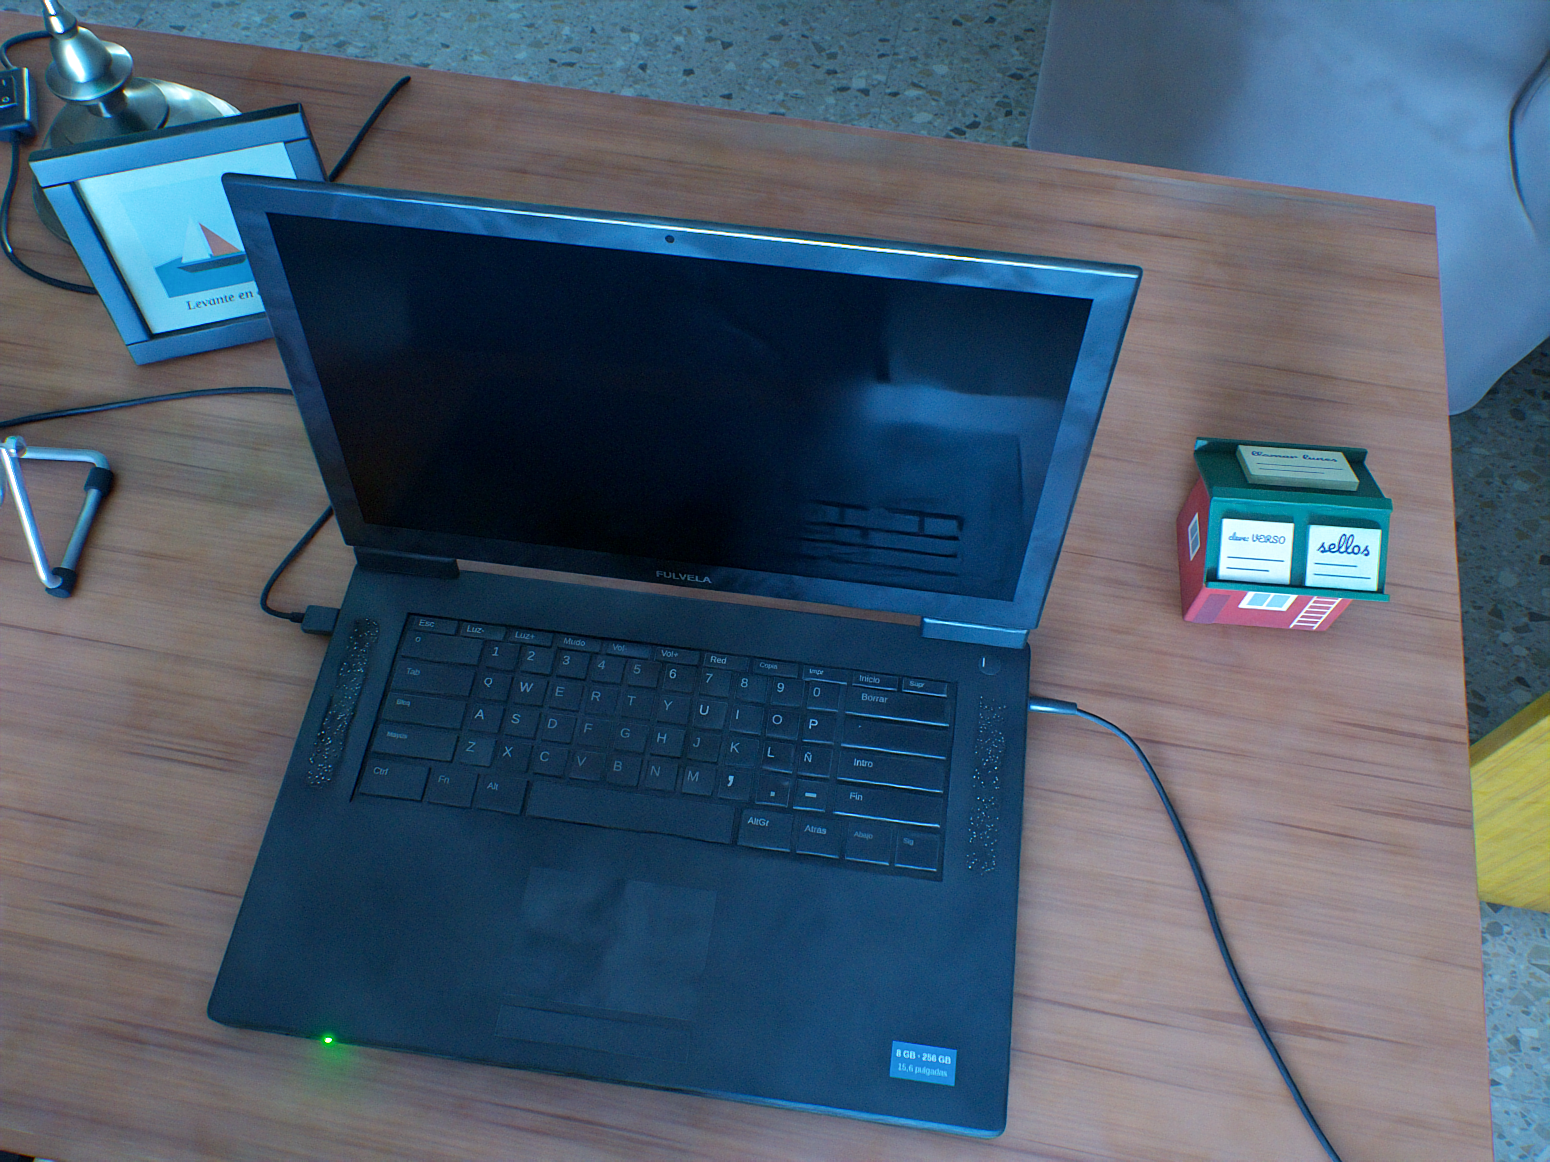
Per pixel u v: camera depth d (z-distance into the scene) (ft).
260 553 2.460
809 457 1.991
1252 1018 2.052
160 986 2.083
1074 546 2.467
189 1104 1.999
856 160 2.943
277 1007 2.005
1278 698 2.320
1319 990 2.081
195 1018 2.059
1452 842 2.196
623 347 1.873
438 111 3.017
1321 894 2.154
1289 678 2.338
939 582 2.172
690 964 2.035
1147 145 5.452
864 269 1.715
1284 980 2.088
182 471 2.547
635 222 1.709
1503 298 4.705
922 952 2.045
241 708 2.310
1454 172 4.492
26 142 2.970
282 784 2.177
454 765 2.202
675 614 2.326
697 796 2.176
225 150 2.400
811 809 2.158
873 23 6.753
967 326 1.762
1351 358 2.678
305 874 2.104
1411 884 2.162
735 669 2.278
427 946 2.049
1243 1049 2.038
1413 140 4.528
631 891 2.090
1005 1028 1.991
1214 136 5.174
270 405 2.622
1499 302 4.728
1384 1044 2.042
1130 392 2.637
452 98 3.037
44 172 2.345
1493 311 4.773
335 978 2.026
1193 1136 1.979
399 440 2.085
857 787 2.175
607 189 2.901
